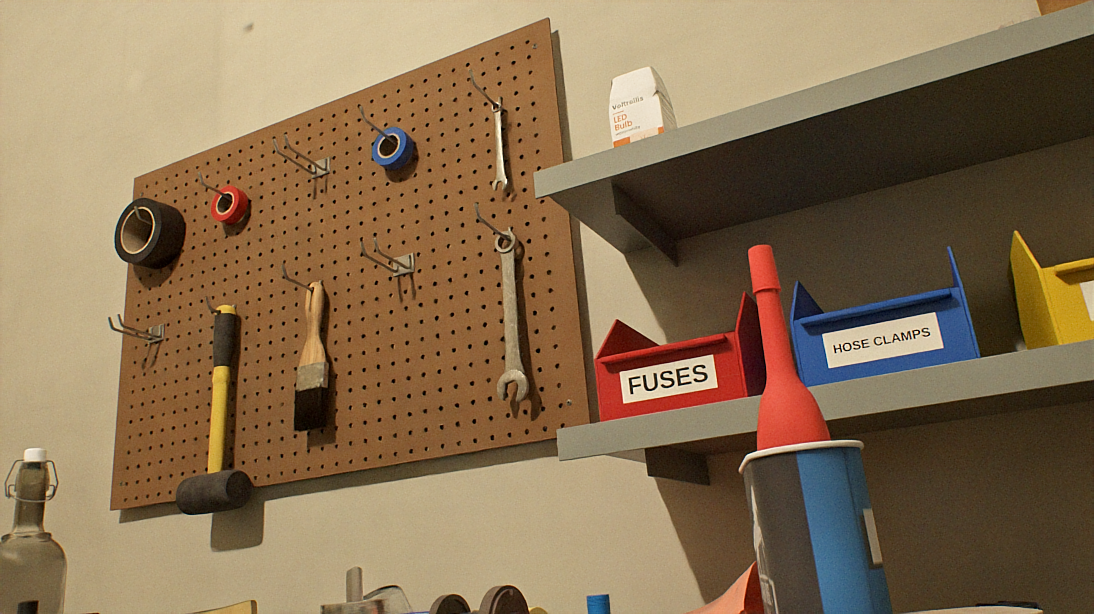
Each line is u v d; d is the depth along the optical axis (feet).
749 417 2.328
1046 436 2.706
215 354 4.215
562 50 3.948
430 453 3.639
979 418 2.803
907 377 2.173
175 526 4.312
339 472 3.832
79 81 5.707
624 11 3.845
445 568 3.559
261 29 4.976
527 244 3.678
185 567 4.214
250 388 4.205
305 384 3.922
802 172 2.926
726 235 3.360
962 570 2.719
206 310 4.485
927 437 2.859
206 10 5.263
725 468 3.137
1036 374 2.045
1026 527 2.670
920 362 2.206
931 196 3.045
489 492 3.554
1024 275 2.381
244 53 4.993
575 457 2.531
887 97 2.481
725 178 2.916
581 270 3.616
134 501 4.377
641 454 2.954
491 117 3.939
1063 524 2.628
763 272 1.382
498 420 3.528
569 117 3.838
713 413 2.376
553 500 3.415
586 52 3.884
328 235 4.221
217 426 4.090
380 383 3.950
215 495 3.887
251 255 4.434
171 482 4.291
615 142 2.966
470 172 3.916
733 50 3.547
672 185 2.932
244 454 4.116
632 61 3.759
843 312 2.289
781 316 1.364
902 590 2.782
